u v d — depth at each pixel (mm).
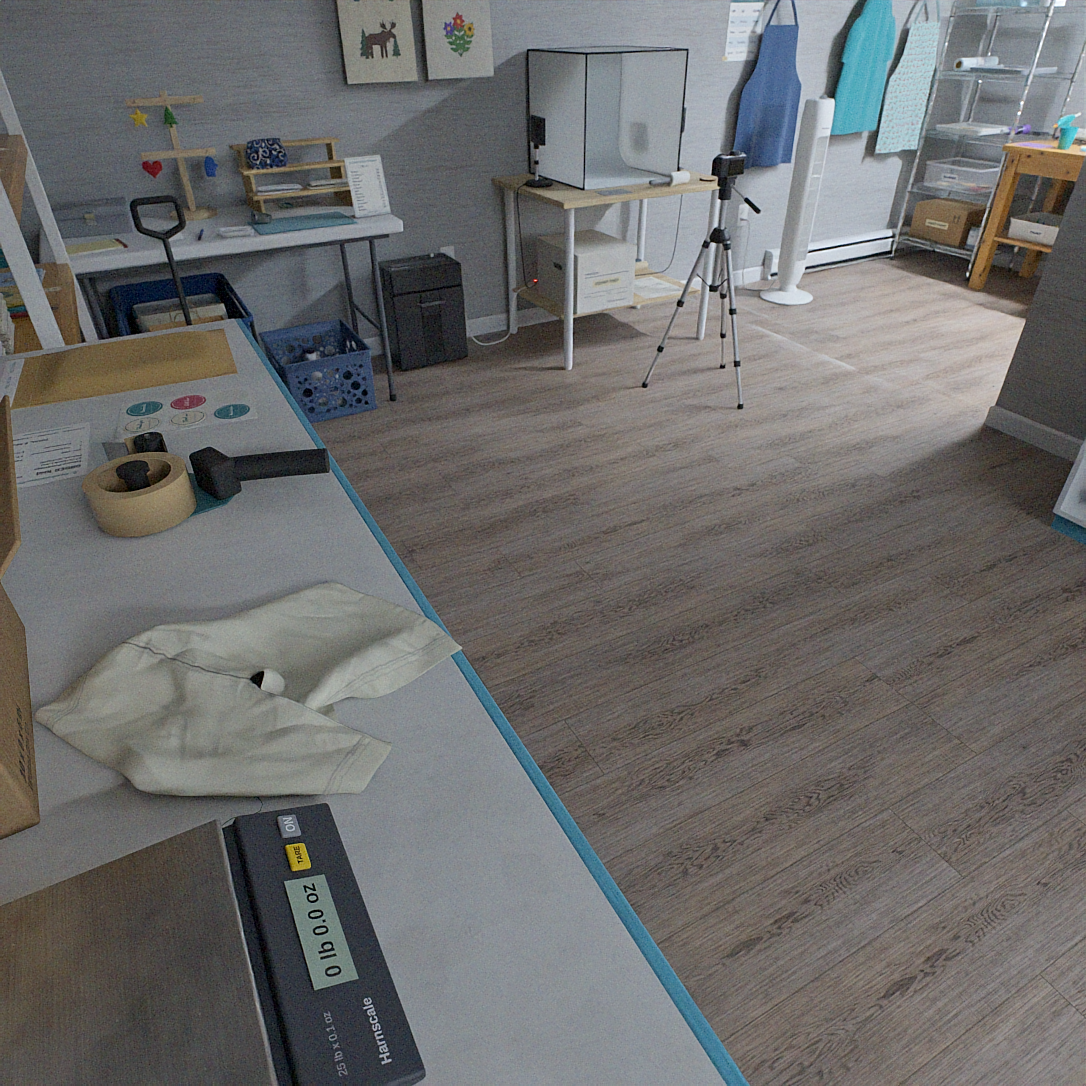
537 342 3856
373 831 538
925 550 2341
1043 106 4415
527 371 3546
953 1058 1210
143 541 840
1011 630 2037
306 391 3378
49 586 775
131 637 645
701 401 3252
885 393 3297
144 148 2894
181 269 3161
